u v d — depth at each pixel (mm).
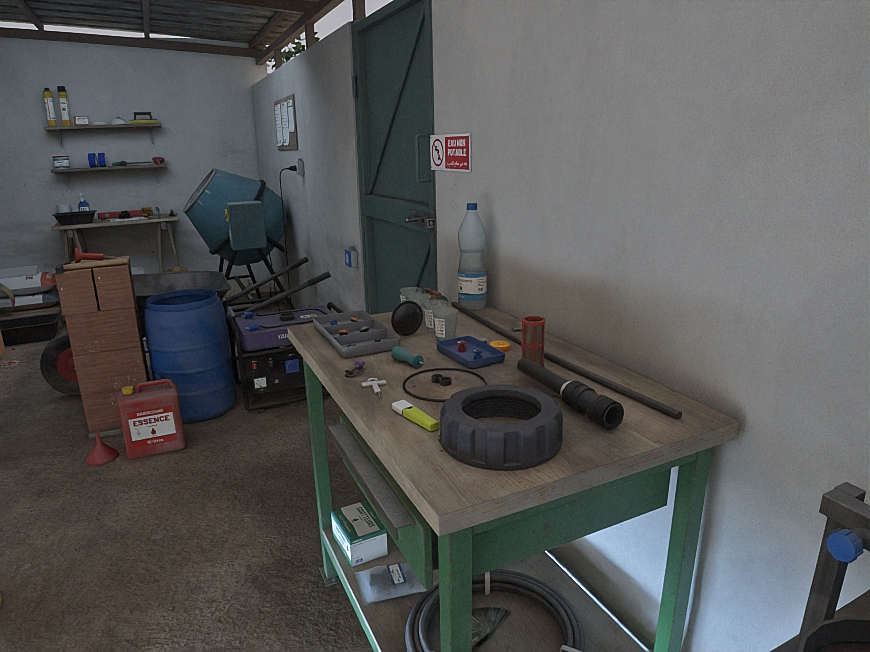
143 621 1695
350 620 1702
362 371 1329
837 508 593
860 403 867
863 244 832
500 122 1670
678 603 1169
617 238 1308
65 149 4810
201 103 5172
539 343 1296
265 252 4329
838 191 854
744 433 1070
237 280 4757
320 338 1563
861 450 874
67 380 3271
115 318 2746
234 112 5309
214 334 2931
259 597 1795
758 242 991
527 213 1615
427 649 1283
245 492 2362
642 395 1131
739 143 995
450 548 868
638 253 1256
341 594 1806
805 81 872
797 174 909
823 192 875
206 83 5148
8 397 3313
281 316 3202
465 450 926
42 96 4641
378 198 2702
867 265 831
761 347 1014
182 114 5129
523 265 1670
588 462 929
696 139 1075
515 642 1369
